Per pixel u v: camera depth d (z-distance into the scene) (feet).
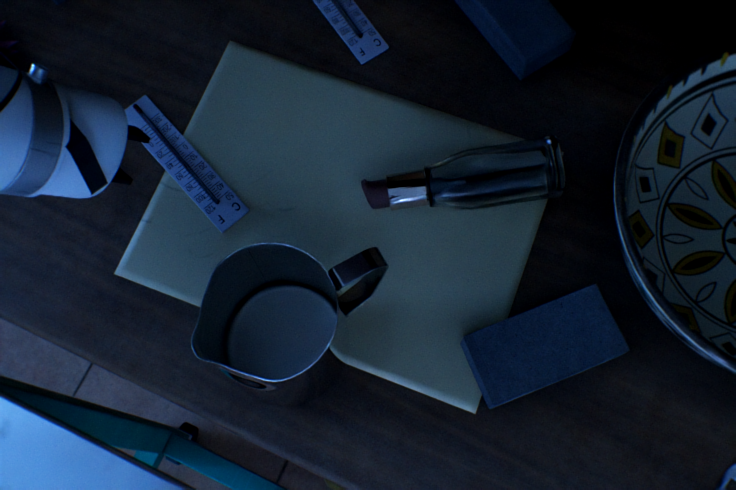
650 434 1.744
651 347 1.803
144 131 1.999
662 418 1.754
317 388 1.667
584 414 1.761
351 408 1.778
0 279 1.894
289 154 1.974
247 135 1.994
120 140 1.714
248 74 2.047
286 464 4.533
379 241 1.898
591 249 1.878
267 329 1.835
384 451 1.748
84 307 1.867
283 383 1.478
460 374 1.795
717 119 1.862
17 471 1.806
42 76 1.576
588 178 1.934
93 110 1.658
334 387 1.794
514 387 1.702
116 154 1.716
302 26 2.088
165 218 1.930
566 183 1.931
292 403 1.721
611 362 1.795
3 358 4.763
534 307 1.839
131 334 1.844
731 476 1.710
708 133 1.873
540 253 1.878
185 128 2.005
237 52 2.068
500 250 1.883
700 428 1.745
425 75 2.033
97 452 1.814
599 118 1.983
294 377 1.459
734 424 1.746
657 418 1.754
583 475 1.721
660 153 1.839
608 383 1.781
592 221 1.900
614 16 2.071
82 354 1.837
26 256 1.910
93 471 1.801
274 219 1.922
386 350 1.816
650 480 1.715
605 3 2.084
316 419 1.773
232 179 1.958
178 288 1.875
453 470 1.731
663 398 1.767
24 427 1.836
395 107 2.007
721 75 1.763
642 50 2.038
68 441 1.823
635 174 1.784
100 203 1.948
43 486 1.794
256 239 1.908
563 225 1.898
